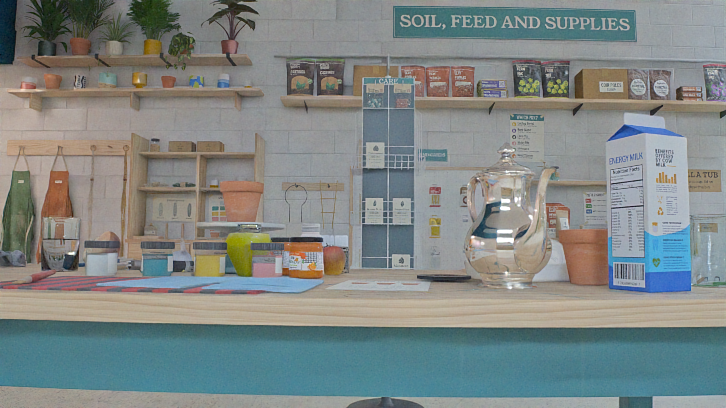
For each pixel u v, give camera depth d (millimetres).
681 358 749
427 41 5129
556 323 696
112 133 5098
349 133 5072
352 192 4997
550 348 752
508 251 847
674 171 825
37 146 5078
